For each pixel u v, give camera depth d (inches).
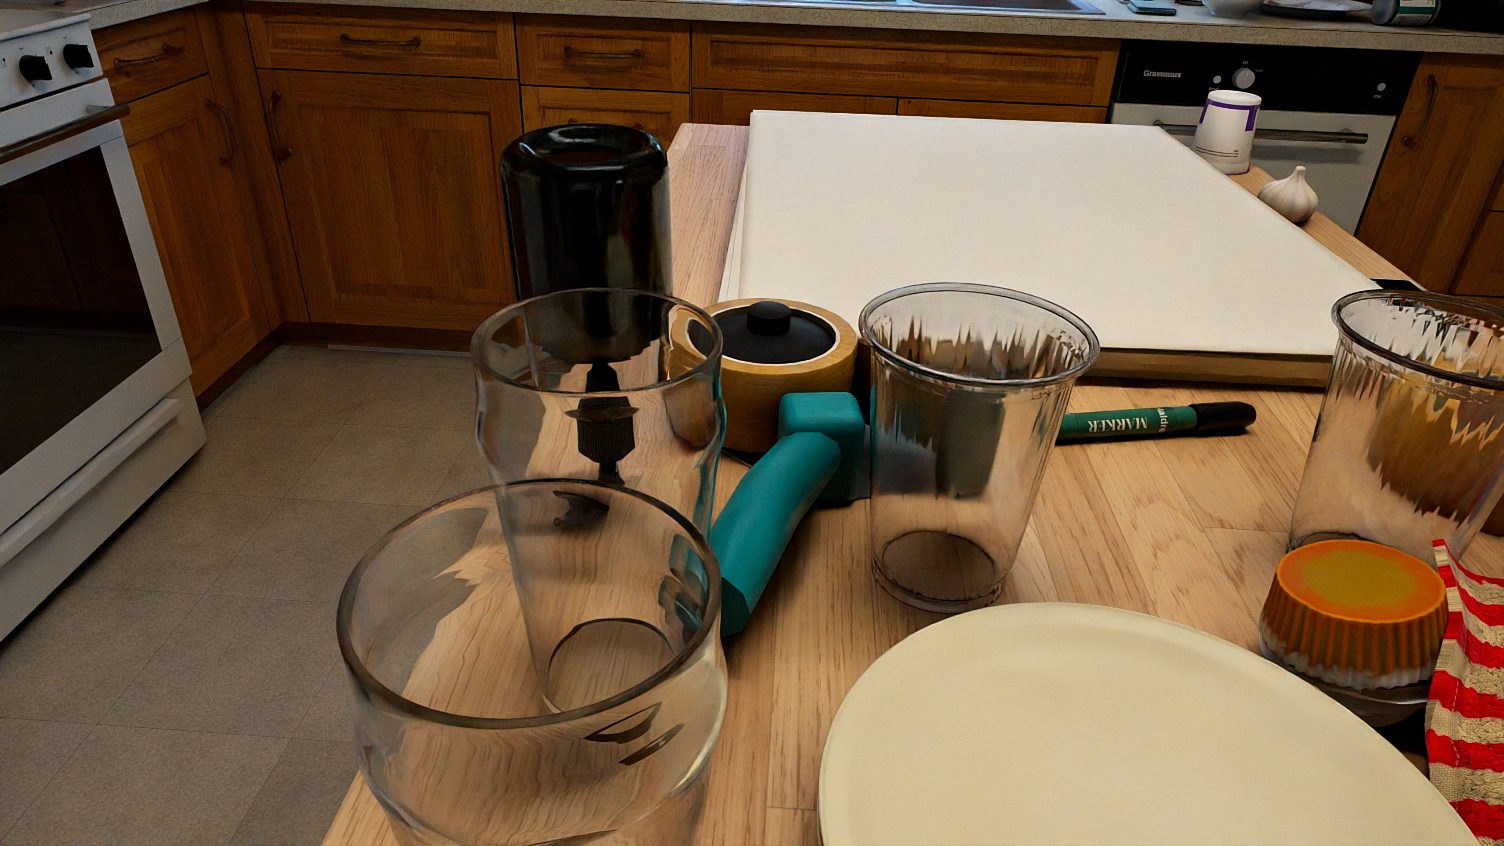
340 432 89.12
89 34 66.71
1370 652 14.02
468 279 95.75
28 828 53.17
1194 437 22.33
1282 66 80.92
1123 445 21.93
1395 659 13.99
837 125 41.85
